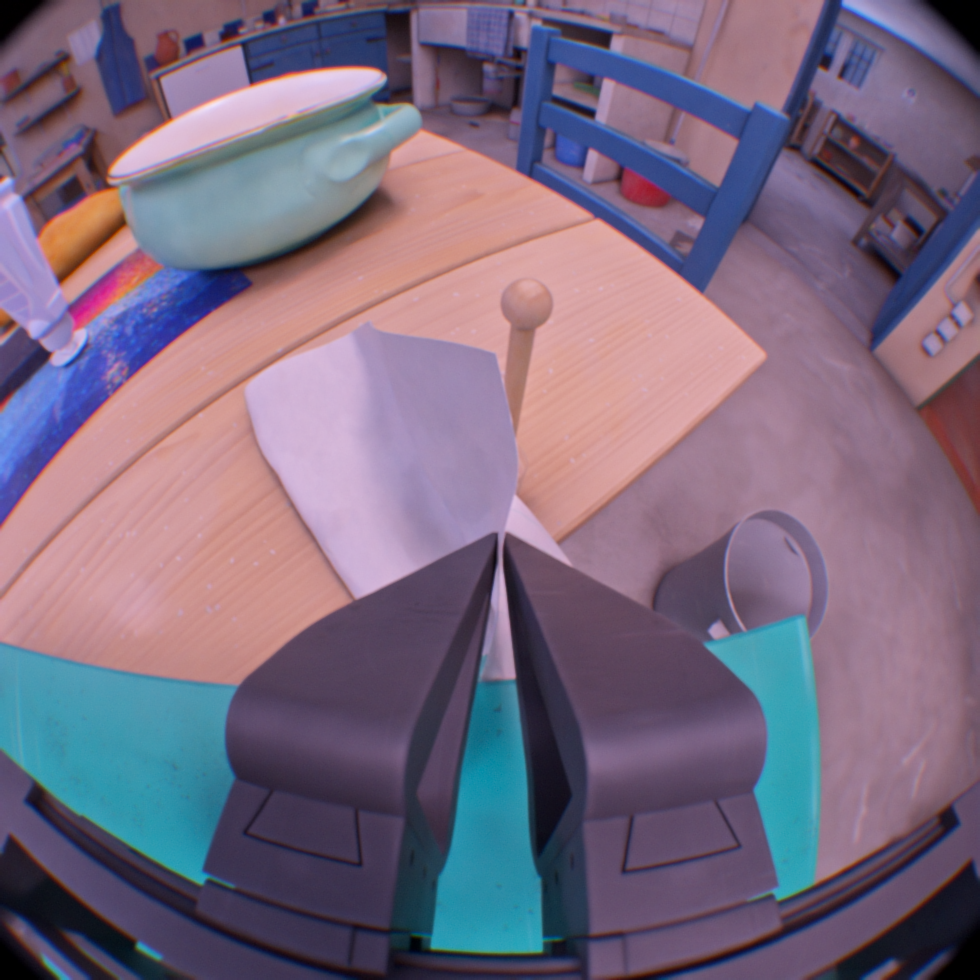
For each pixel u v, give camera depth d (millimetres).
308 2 1308
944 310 910
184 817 91
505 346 219
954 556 992
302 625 159
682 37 1008
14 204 89
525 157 553
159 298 232
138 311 227
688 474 1049
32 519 162
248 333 219
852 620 897
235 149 142
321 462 166
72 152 842
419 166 310
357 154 191
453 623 55
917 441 1207
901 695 790
